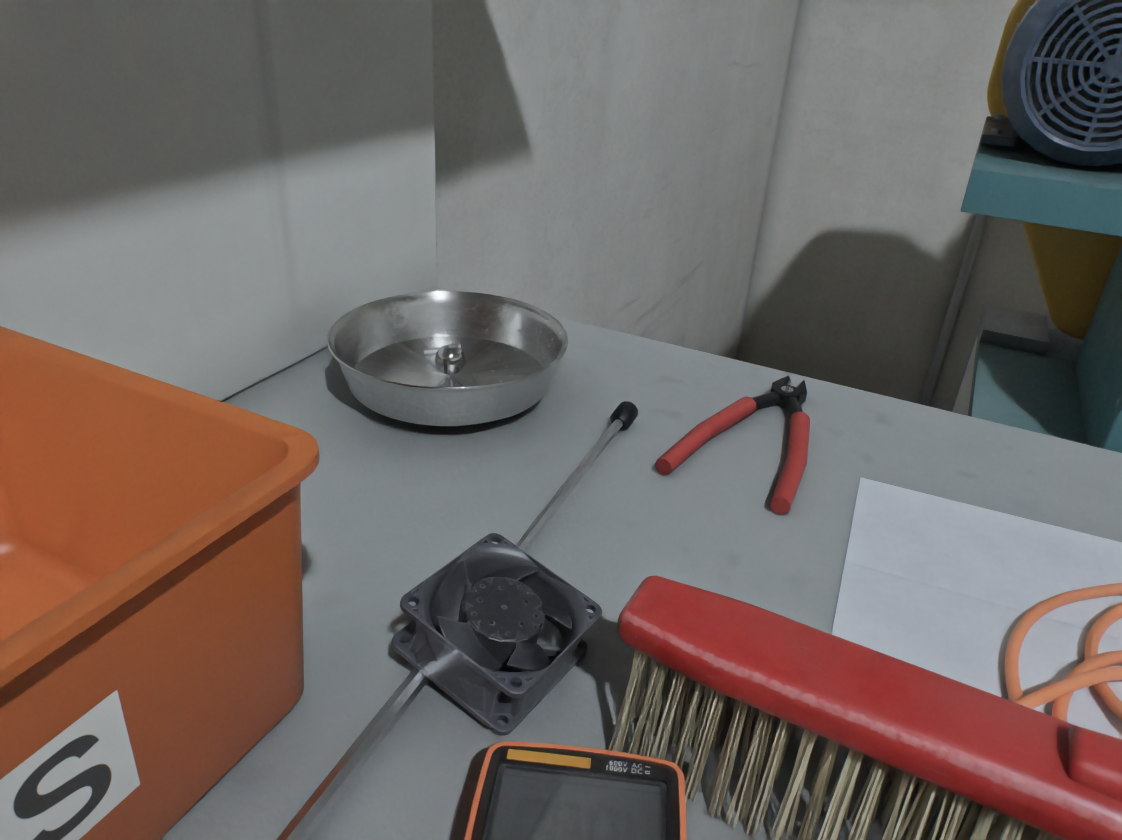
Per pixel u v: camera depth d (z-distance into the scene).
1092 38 0.839
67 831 0.218
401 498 0.430
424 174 0.634
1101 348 1.054
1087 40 0.822
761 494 0.452
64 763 0.209
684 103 1.259
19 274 0.374
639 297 1.308
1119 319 1.003
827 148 1.863
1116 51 0.816
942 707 0.245
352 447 0.471
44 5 0.354
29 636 0.186
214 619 0.246
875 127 1.801
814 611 0.371
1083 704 0.330
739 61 1.467
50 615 0.192
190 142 0.437
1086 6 0.811
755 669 0.258
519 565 0.344
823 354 2.067
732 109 1.507
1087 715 0.325
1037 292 1.793
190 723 0.251
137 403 0.293
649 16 1.049
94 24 0.375
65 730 0.206
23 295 0.378
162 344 0.455
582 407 0.529
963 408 1.179
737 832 0.273
